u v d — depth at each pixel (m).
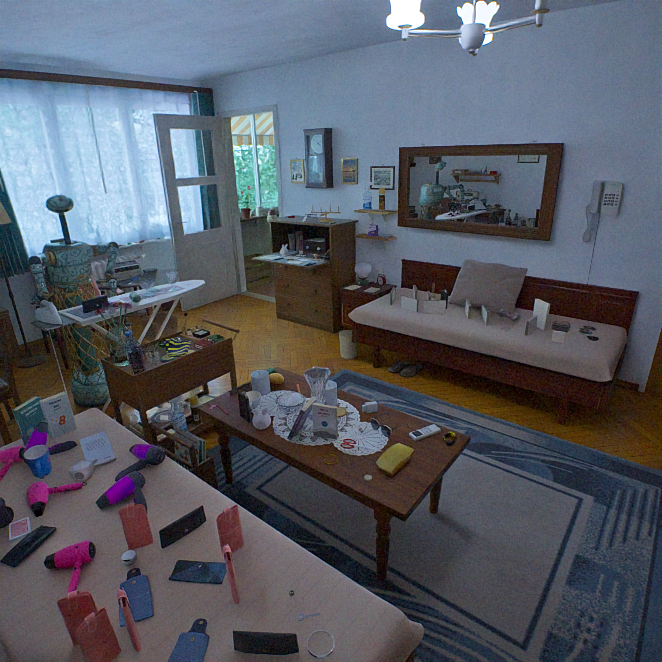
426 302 3.490
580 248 3.251
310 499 2.337
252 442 2.172
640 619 1.659
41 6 2.506
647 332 3.140
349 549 2.028
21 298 4.251
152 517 1.568
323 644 1.137
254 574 1.341
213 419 2.253
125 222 4.762
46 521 1.553
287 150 4.705
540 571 1.883
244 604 1.248
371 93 3.906
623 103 2.820
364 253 4.495
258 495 2.373
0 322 2.594
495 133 3.372
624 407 3.092
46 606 1.244
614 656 1.537
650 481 2.374
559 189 3.217
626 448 2.661
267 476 2.516
